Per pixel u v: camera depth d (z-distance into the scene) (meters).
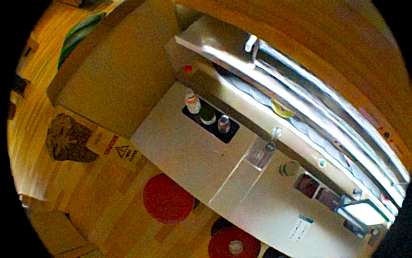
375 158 0.576
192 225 1.499
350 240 0.737
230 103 0.897
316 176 0.885
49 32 2.508
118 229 1.498
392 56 0.422
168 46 0.761
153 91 0.944
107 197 1.587
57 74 0.443
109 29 0.467
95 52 0.466
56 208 1.549
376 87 0.389
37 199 1.574
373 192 0.733
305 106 0.654
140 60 0.707
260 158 0.920
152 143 0.965
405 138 0.339
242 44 0.737
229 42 0.742
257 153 0.927
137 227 1.504
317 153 0.812
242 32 0.755
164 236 1.477
